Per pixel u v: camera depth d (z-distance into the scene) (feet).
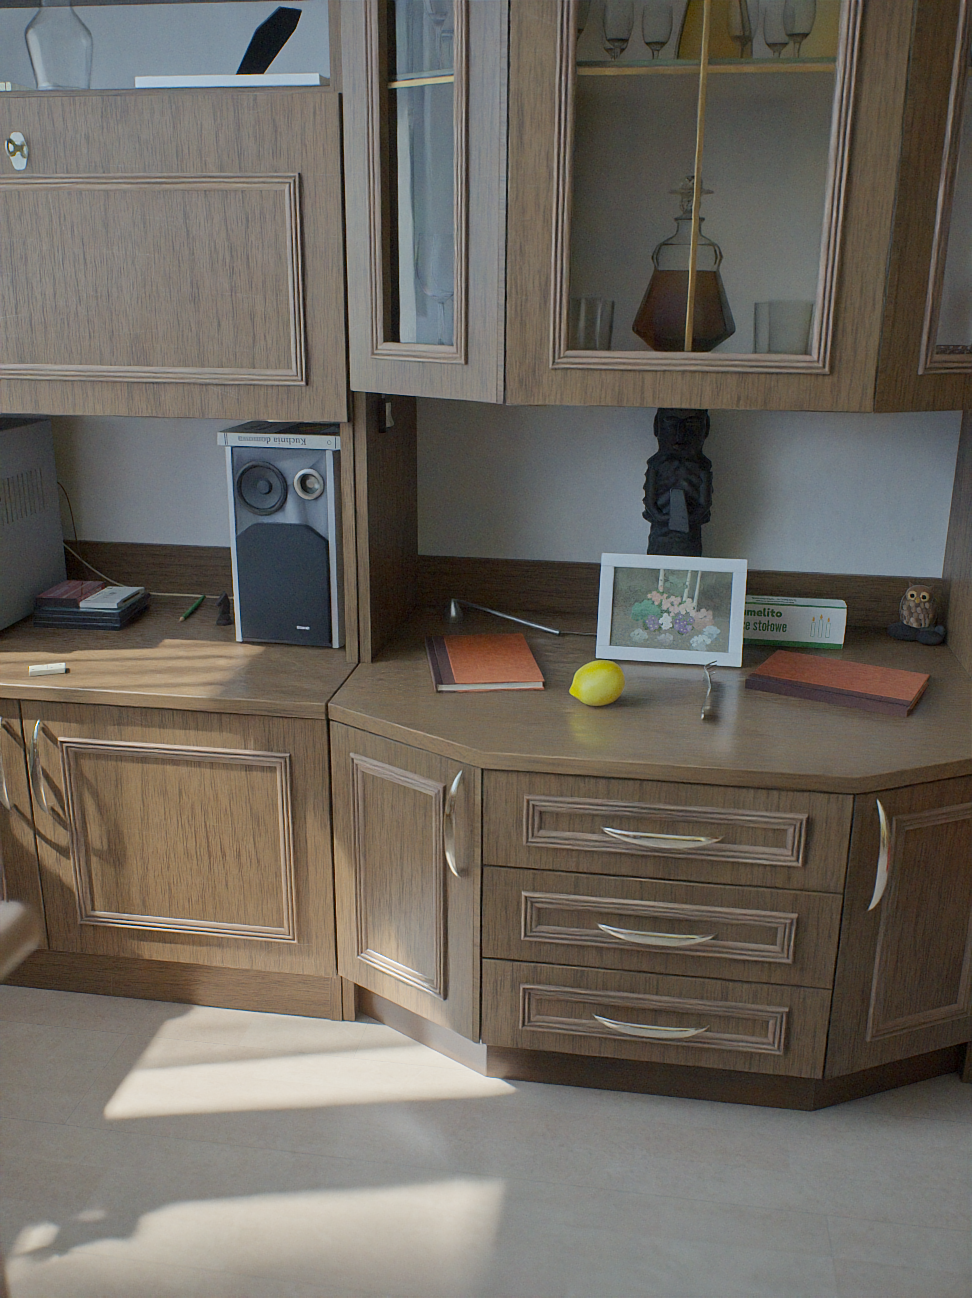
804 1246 4.415
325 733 5.195
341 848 5.325
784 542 6.277
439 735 4.793
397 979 5.298
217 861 5.476
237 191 5.026
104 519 6.825
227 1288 4.212
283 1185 4.688
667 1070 5.168
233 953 5.615
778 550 6.294
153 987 5.834
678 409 5.822
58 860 5.608
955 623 5.866
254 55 5.151
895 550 6.202
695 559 5.647
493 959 4.938
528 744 4.710
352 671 5.555
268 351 5.212
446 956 5.060
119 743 5.349
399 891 5.149
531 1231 4.475
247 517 5.729
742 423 6.127
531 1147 4.903
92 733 5.373
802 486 6.176
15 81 6.165
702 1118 5.078
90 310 5.278
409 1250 4.383
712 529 6.314
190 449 6.620
